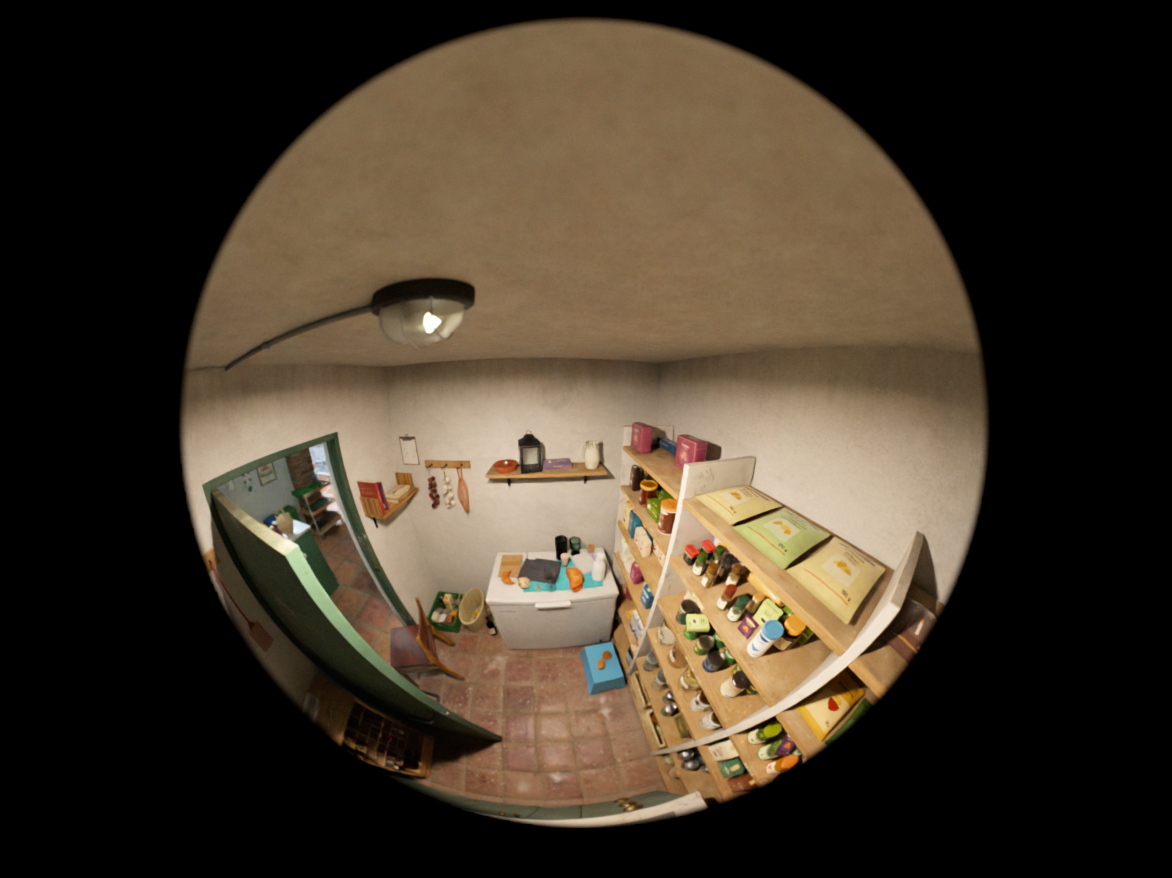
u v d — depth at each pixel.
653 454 1.250
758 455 0.776
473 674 1.015
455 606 1.669
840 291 0.169
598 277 0.305
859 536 0.308
